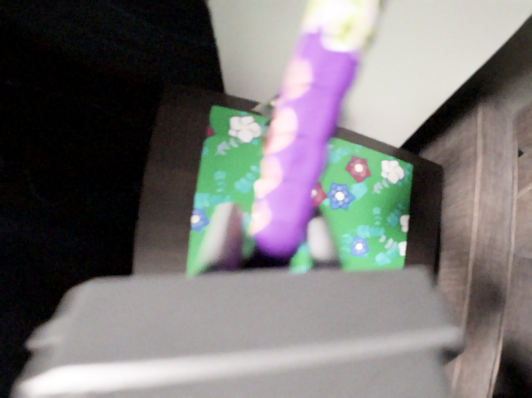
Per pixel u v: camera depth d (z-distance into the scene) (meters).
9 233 0.636
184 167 0.313
